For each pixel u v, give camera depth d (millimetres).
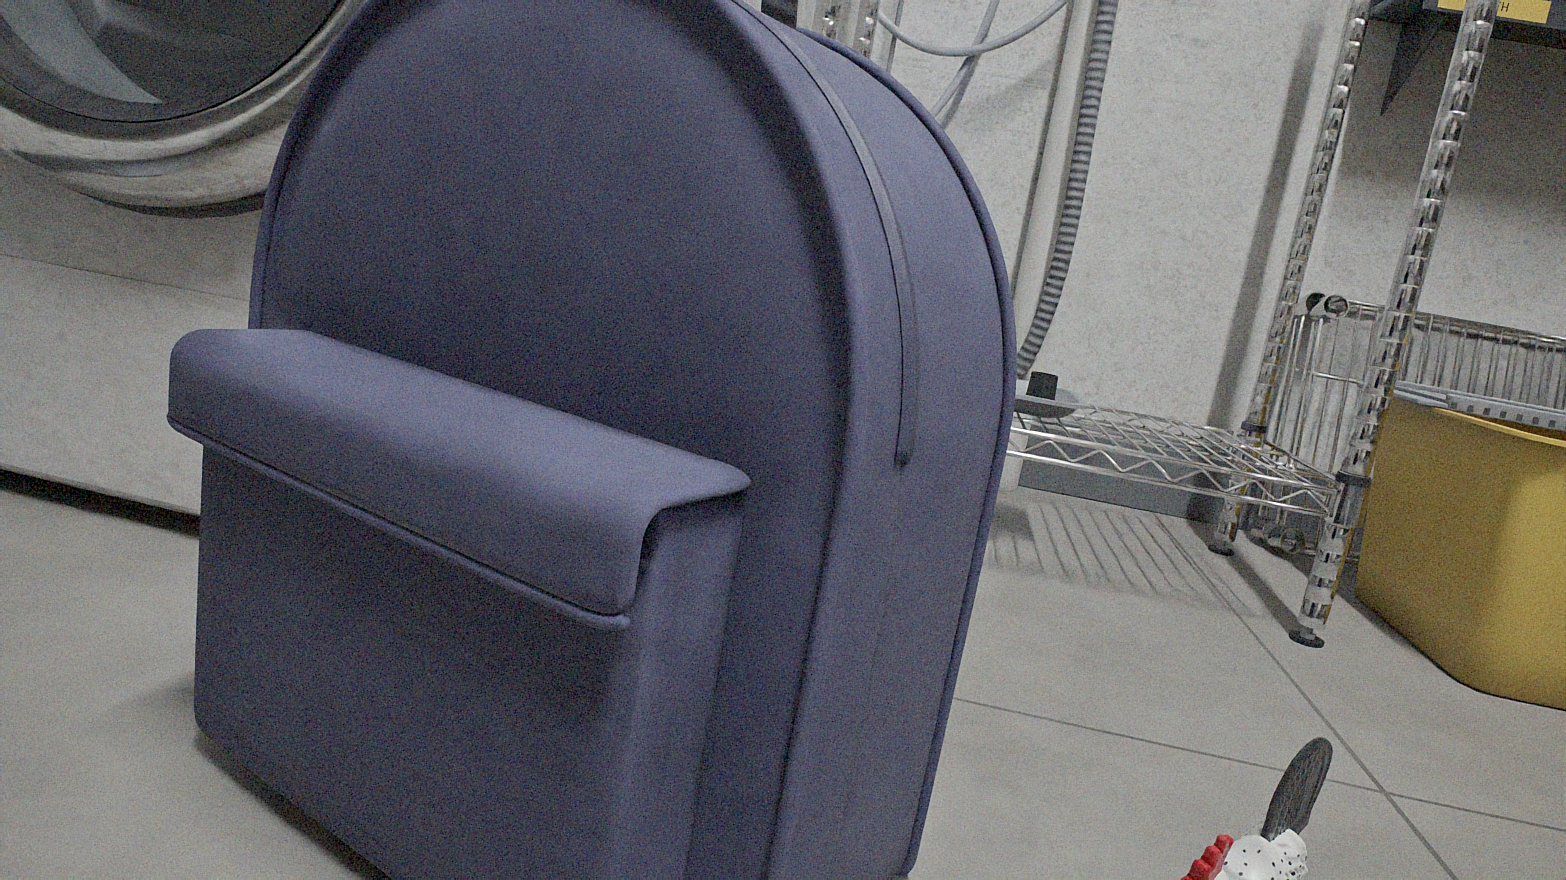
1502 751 746
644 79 337
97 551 684
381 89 412
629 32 342
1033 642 819
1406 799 641
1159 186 1345
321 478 359
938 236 378
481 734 343
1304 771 454
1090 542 1181
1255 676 824
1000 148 1373
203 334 415
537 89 362
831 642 331
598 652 314
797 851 349
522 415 356
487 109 376
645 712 313
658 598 304
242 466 418
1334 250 1321
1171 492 1402
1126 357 1392
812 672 321
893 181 357
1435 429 980
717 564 327
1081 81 1273
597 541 288
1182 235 1351
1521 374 1306
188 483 718
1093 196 1362
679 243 333
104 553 683
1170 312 1371
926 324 354
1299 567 1230
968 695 695
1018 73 1352
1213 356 1371
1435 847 583
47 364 722
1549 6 1069
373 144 416
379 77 413
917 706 413
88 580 637
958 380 380
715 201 324
